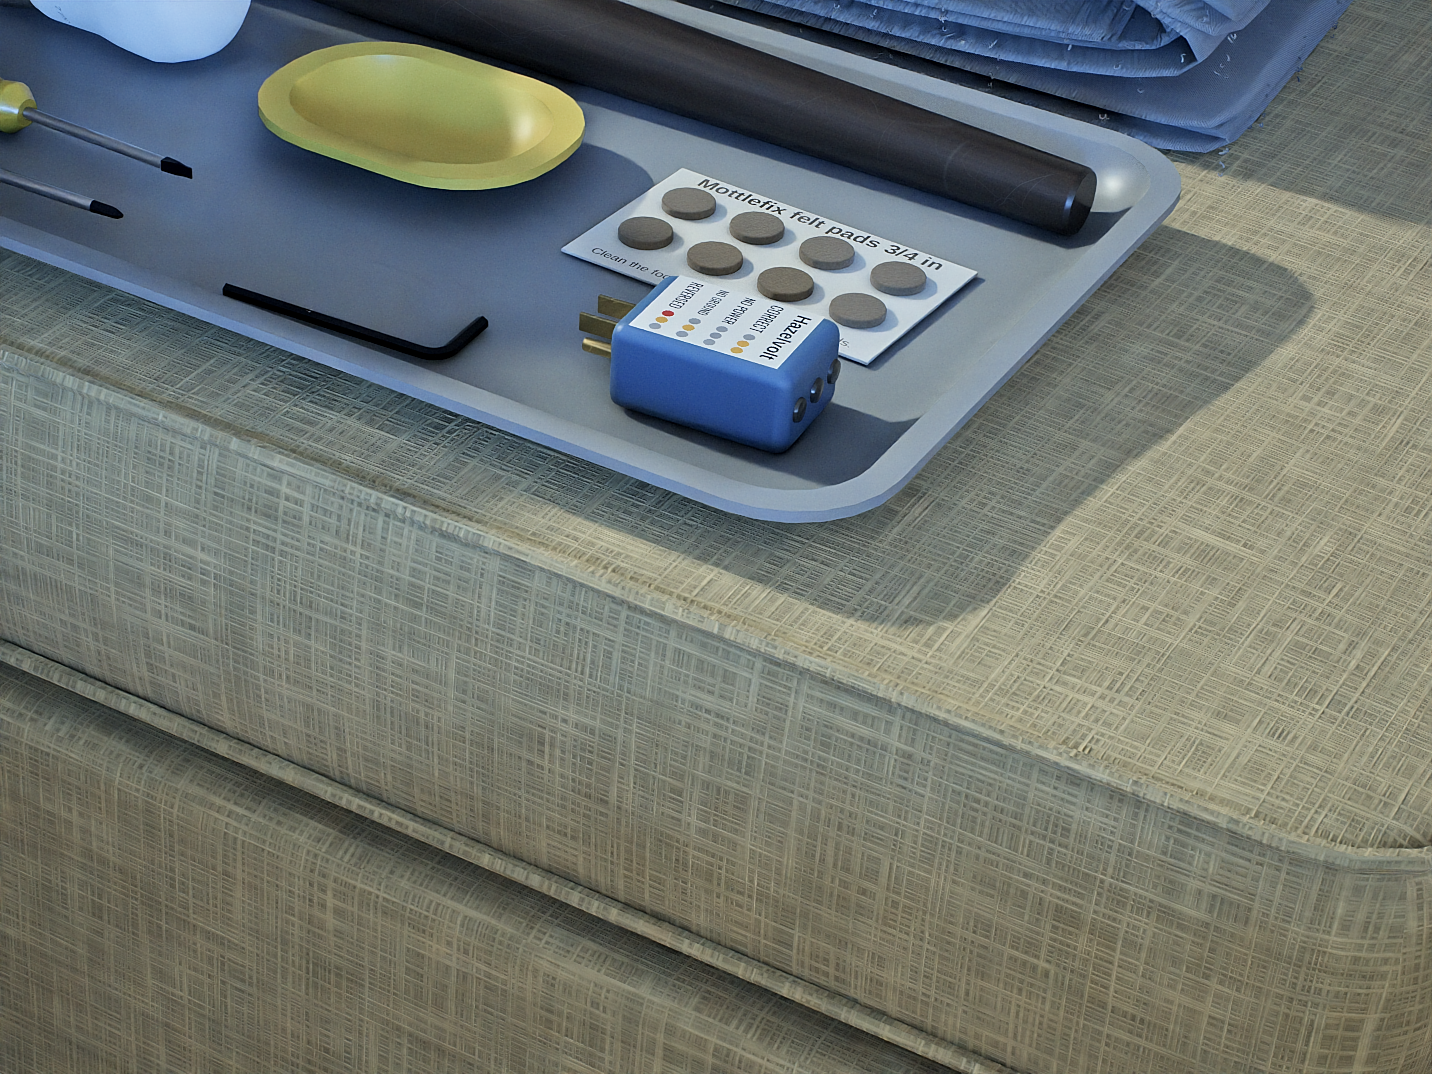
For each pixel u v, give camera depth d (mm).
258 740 980
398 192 1047
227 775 1003
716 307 932
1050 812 828
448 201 1043
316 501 916
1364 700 846
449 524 889
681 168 1069
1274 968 813
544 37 1107
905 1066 910
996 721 825
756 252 1022
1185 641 861
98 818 1024
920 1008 885
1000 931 853
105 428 948
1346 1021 816
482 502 901
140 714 996
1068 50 1147
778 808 874
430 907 963
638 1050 941
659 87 1092
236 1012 1034
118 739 1016
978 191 1048
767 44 1120
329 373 954
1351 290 1058
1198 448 954
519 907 958
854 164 1070
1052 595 875
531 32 1109
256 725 975
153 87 1102
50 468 964
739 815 883
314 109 1072
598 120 1101
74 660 1008
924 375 966
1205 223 1092
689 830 896
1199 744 824
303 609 934
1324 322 1036
